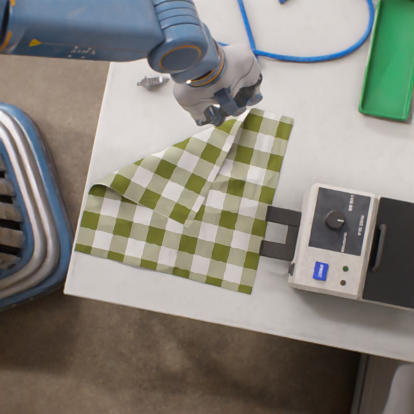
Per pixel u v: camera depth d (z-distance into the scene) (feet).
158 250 4.694
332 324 4.677
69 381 7.580
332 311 4.681
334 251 4.325
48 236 7.062
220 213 4.714
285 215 4.619
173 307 4.684
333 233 4.331
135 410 7.562
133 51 3.184
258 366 7.586
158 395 7.571
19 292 7.178
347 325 4.676
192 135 4.748
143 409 7.563
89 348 7.599
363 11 4.793
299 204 4.721
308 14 4.793
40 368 7.588
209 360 7.591
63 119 7.738
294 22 4.790
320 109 4.756
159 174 4.709
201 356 7.593
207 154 4.703
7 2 2.836
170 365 7.588
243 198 4.720
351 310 4.682
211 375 7.582
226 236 4.706
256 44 4.782
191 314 4.682
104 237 4.707
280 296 4.687
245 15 4.766
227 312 4.682
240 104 3.868
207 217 4.711
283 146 4.739
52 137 7.727
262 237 4.706
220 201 4.718
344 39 4.783
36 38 2.937
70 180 7.700
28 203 6.959
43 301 7.628
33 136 7.284
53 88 7.757
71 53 3.076
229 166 4.732
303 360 7.589
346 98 4.760
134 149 4.743
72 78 7.763
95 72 7.766
